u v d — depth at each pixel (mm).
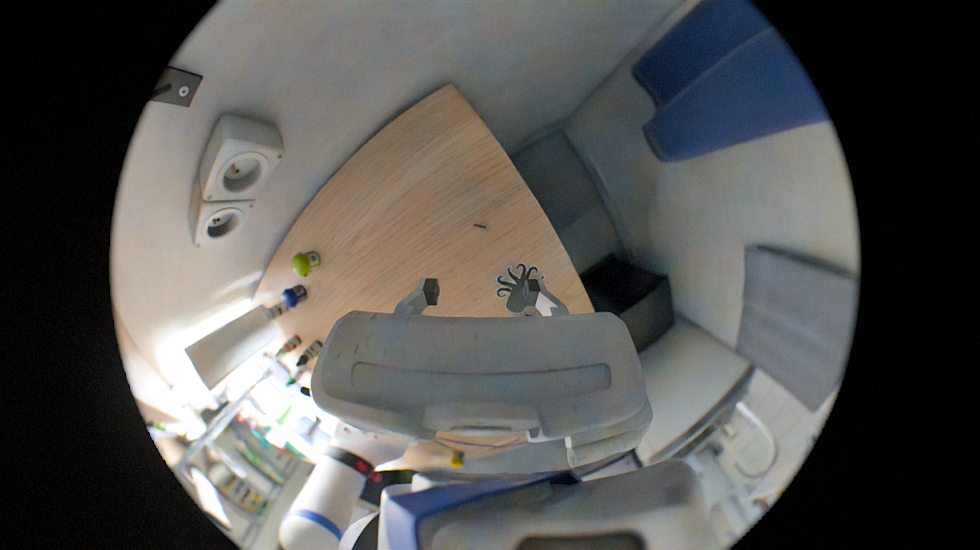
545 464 1658
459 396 85
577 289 279
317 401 63
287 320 298
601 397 78
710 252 429
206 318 155
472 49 168
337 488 171
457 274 273
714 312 482
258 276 272
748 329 272
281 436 411
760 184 165
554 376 93
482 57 191
